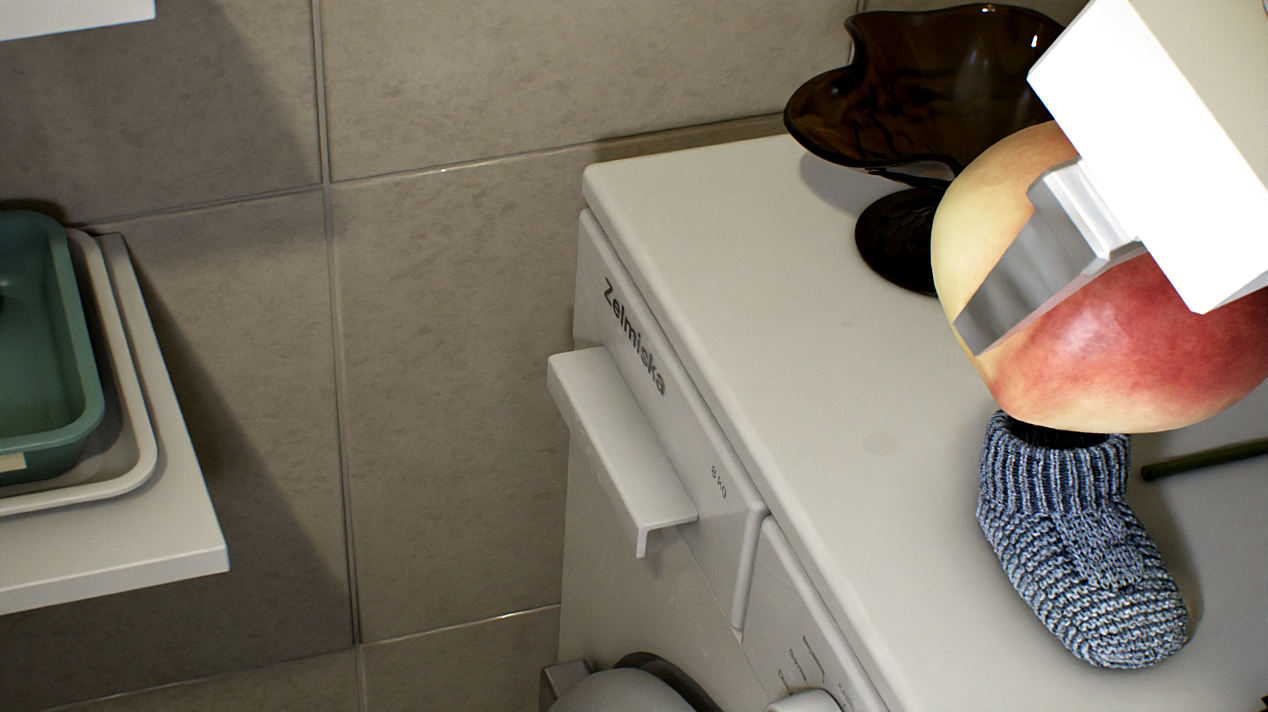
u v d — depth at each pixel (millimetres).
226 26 938
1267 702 750
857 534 824
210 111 970
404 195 1046
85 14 651
